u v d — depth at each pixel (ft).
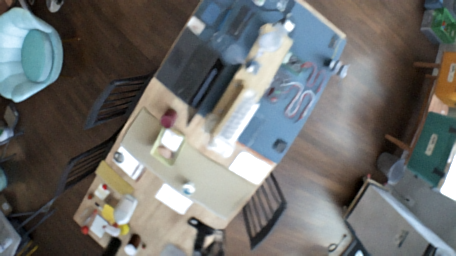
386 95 5.430
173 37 5.694
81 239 3.798
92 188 2.562
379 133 5.142
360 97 5.430
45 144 4.586
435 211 2.653
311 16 3.391
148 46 5.609
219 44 3.256
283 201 2.507
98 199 2.516
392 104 5.356
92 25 5.651
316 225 4.412
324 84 3.153
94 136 4.884
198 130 2.992
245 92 2.163
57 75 4.354
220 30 3.302
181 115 3.035
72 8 5.731
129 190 2.624
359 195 4.289
